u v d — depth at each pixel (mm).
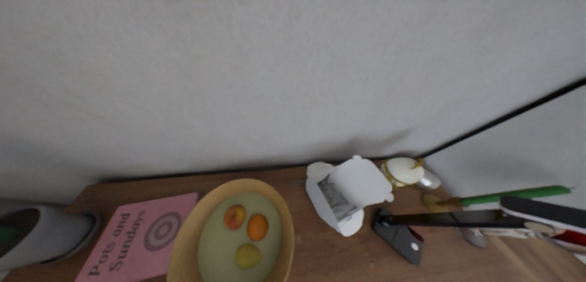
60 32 134
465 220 200
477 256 334
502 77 250
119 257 282
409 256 314
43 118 216
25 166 325
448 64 214
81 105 204
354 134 368
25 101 190
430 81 239
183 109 232
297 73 199
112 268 271
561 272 893
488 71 235
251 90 215
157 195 400
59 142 268
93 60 157
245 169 498
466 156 439
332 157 492
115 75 174
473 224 190
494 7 156
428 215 256
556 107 296
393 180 323
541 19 173
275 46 165
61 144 273
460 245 348
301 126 311
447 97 281
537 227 144
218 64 176
